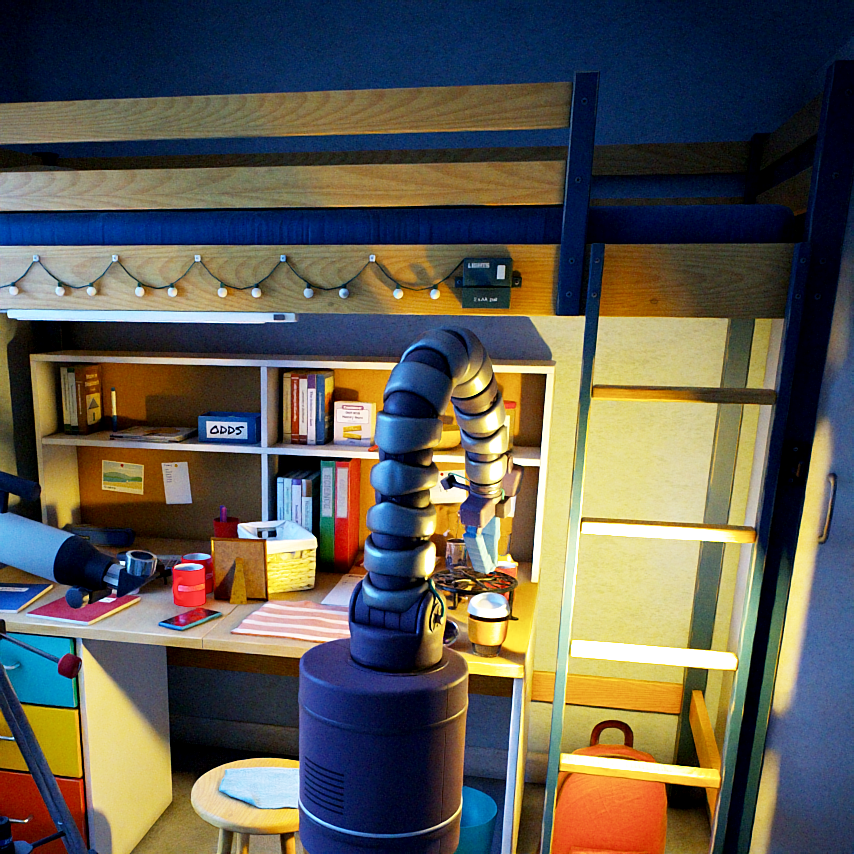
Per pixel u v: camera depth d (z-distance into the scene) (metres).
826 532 2.256
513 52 2.717
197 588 2.594
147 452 3.230
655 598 3.053
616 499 2.995
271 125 1.999
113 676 2.677
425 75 2.784
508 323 2.922
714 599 2.936
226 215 2.109
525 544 3.028
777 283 1.870
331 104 1.962
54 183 2.136
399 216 2.026
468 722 3.315
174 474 3.229
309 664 1.780
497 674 2.228
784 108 2.608
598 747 2.578
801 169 2.513
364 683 1.697
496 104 1.894
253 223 2.094
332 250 2.041
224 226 2.108
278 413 2.983
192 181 2.067
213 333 3.137
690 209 1.905
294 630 2.419
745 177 2.674
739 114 2.635
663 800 2.549
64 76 3.015
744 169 2.620
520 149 2.731
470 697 3.288
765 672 2.073
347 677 1.722
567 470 3.004
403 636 1.721
